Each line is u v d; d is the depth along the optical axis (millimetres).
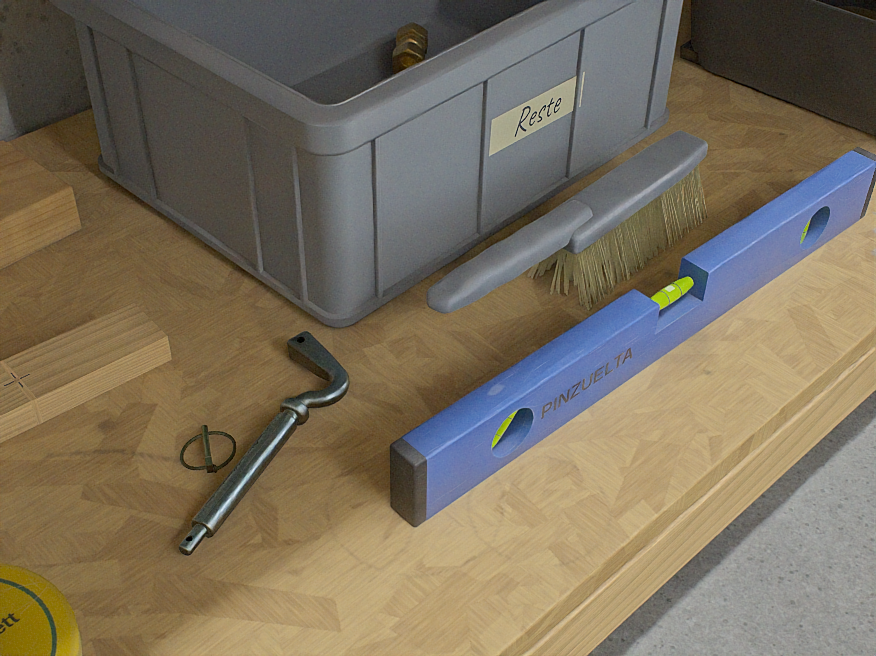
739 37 997
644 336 729
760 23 975
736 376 751
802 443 793
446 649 596
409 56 1003
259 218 771
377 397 732
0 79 951
